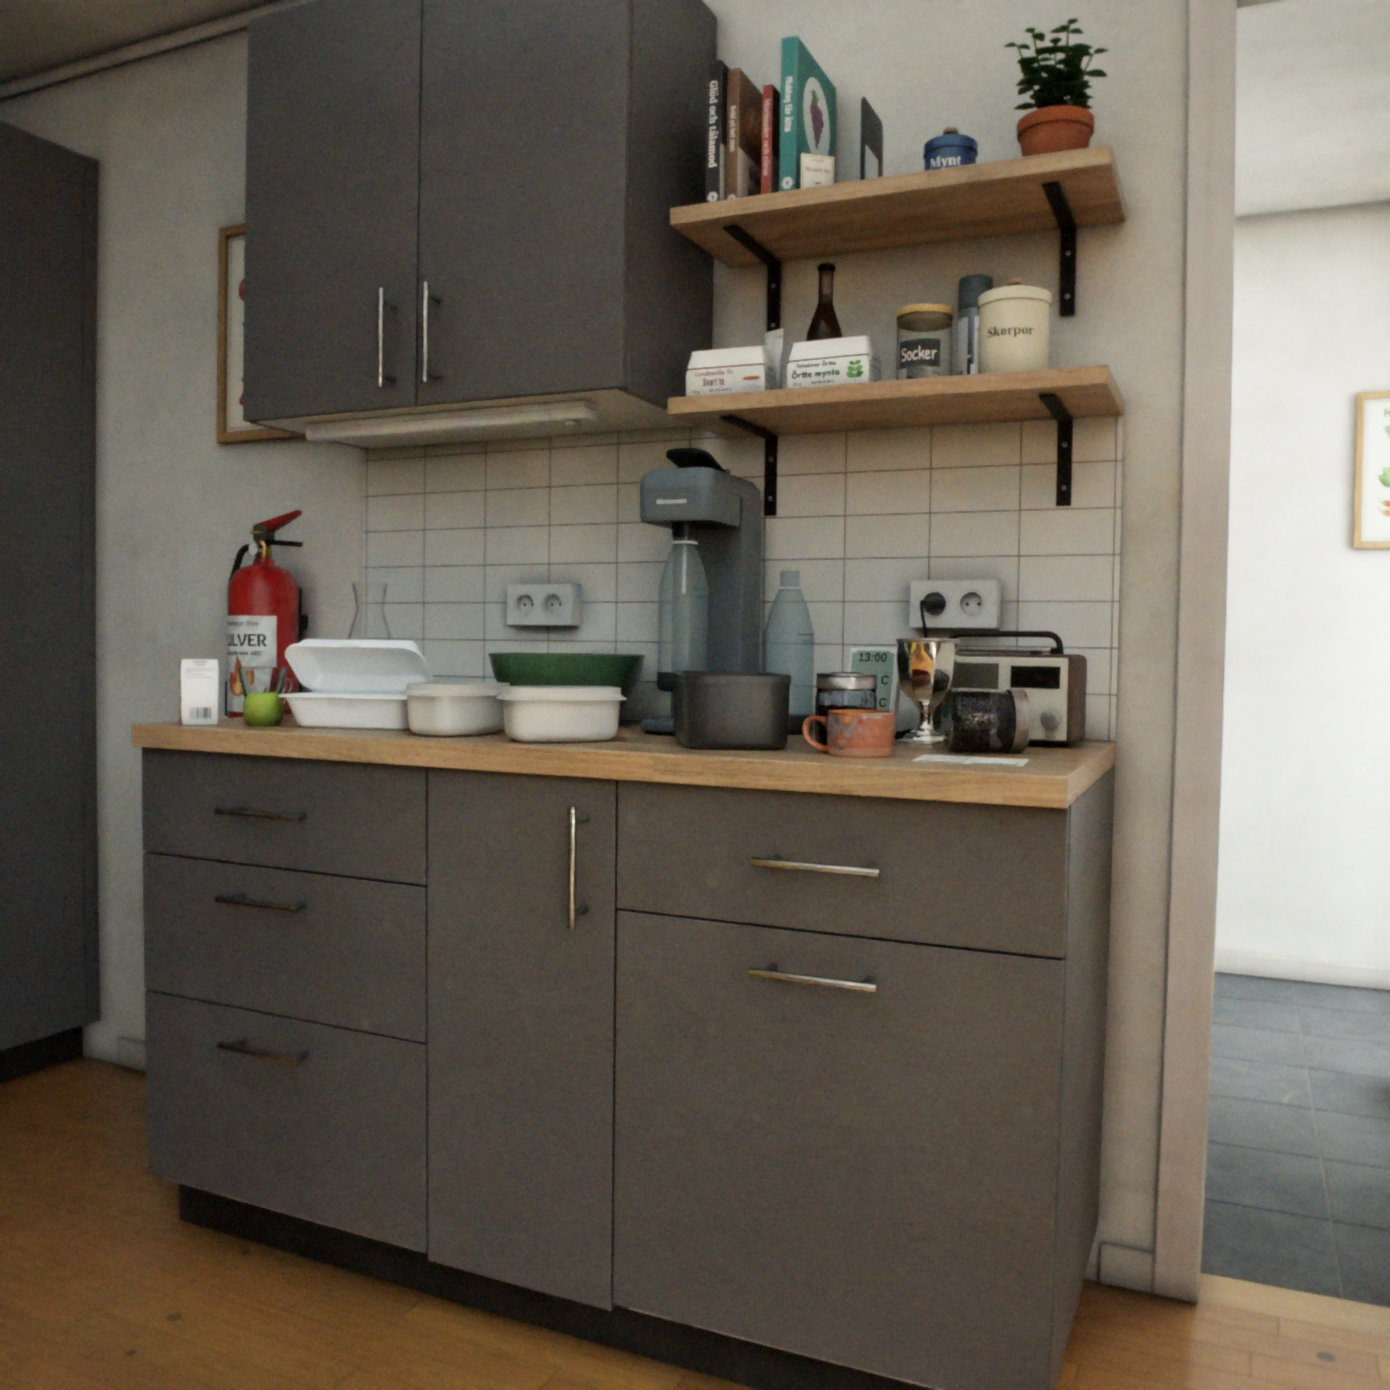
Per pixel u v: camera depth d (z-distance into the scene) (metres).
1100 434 1.921
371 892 1.836
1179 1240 1.902
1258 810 3.843
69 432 2.809
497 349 1.982
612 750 1.649
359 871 1.844
